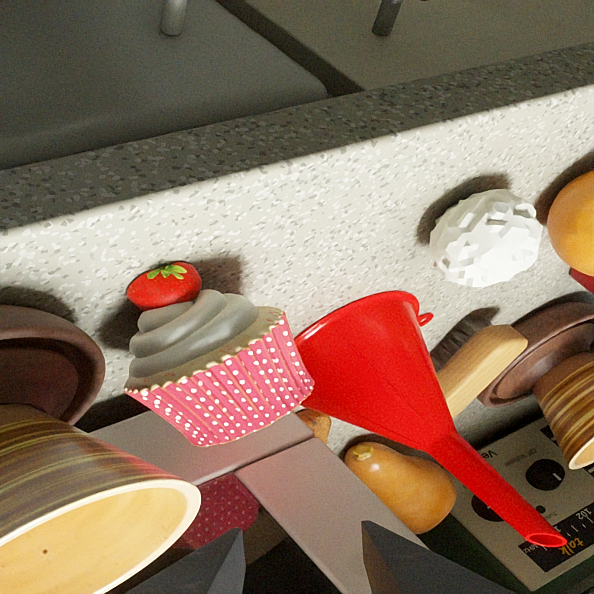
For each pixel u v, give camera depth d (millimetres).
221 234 404
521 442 867
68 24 471
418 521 725
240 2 530
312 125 414
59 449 322
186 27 488
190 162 381
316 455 455
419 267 530
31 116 414
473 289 596
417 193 465
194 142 391
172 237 387
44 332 346
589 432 649
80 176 364
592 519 820
